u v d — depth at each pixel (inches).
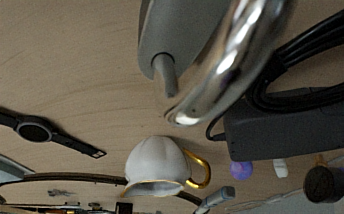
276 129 2.99
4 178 11.47
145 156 5.66
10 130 6.08
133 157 6.14
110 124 6.05
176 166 5.50
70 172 12.36
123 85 3.88
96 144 7.83
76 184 15.98
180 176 5.87
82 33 2.16
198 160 6.24
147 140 6.11
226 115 3.85
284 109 2.28
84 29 2.06
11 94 3.85
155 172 5.73
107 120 5.78
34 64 2.87
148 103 4.60
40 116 5.35
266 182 9.02
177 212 29.91
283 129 2.87
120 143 7.60
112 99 4.55
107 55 2.81
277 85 2.34
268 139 3.56
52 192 18.77
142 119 5.54
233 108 3.50
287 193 9.48
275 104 2.29
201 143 6.52
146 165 5.68
